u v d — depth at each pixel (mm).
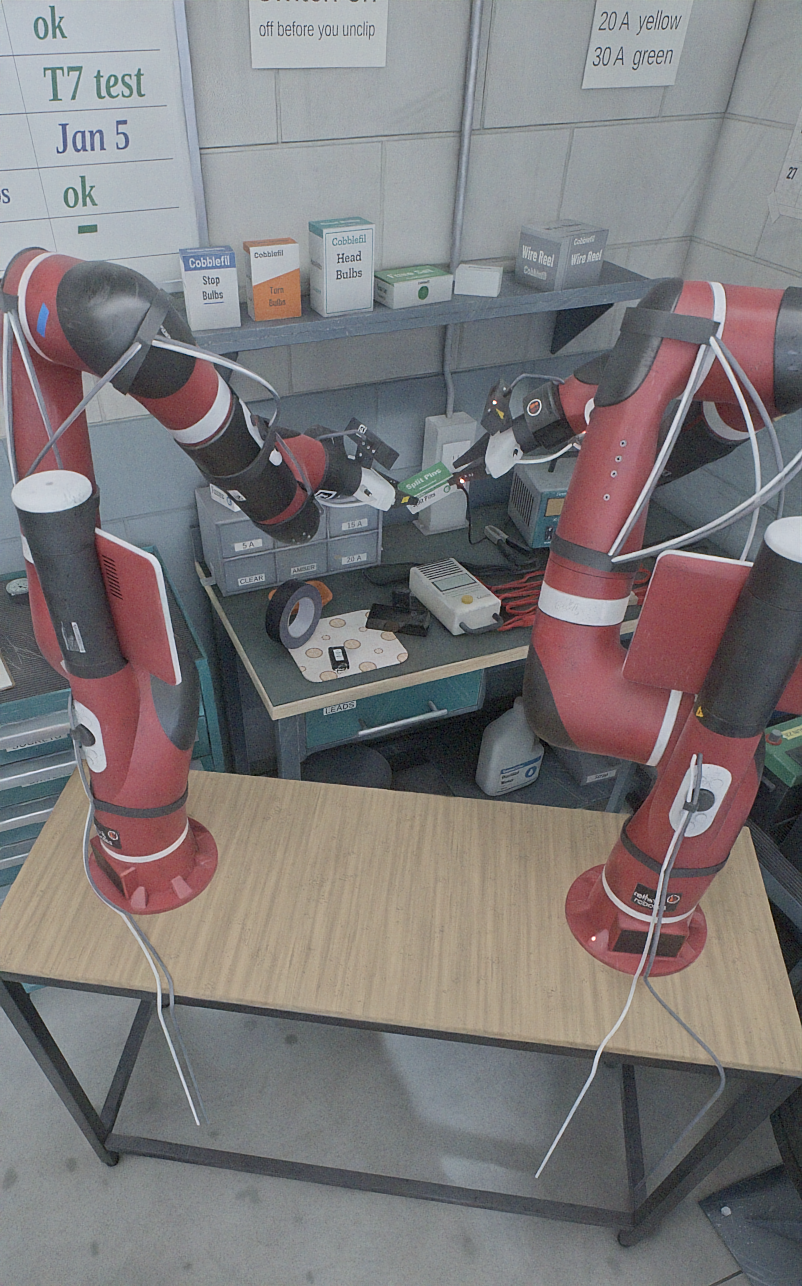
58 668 1115
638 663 907
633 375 802
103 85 1224
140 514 1732
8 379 883
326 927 1185
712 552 1852
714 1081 1907
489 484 1974
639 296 1563
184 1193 1743
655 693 956
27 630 1531
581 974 1127
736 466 1792
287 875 1252
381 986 1116
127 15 1181
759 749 966
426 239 1552
